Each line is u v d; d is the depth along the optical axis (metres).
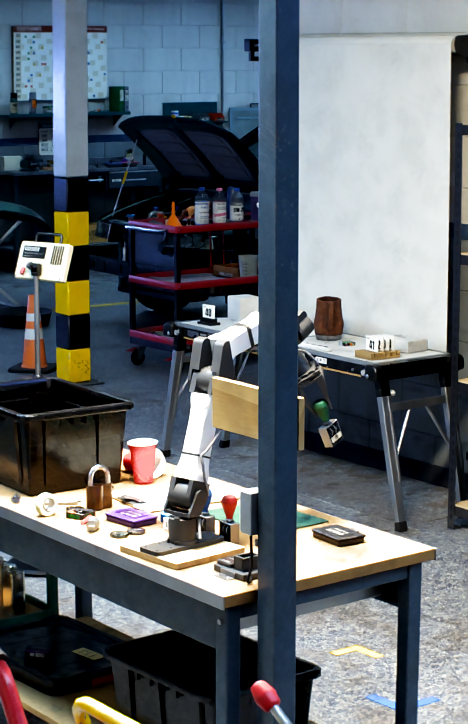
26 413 4.824
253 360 10.887
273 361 3.494
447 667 5.363
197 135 11.870
